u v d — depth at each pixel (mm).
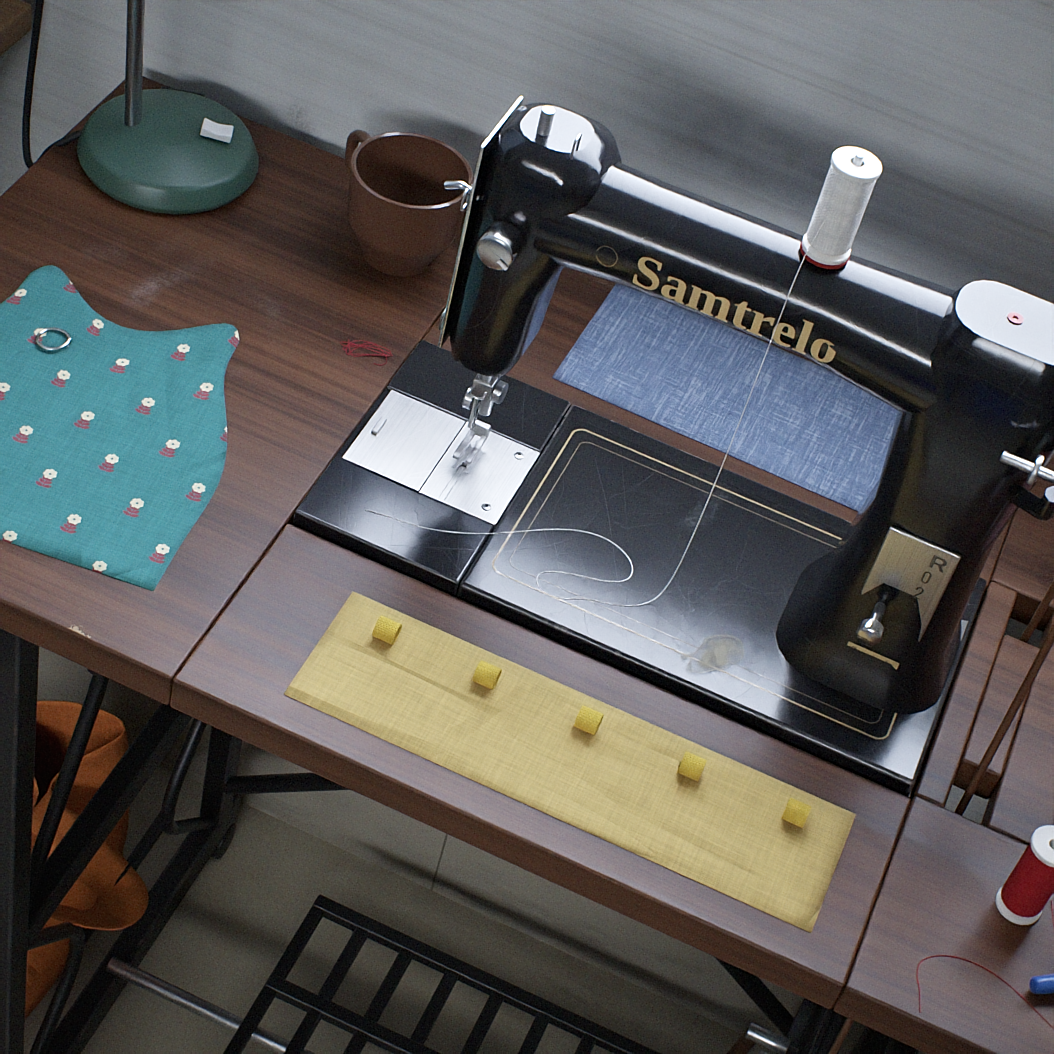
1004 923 1117
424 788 1109
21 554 1167
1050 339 1056
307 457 1258
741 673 1193
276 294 1352
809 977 1078
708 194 1393
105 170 1378
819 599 1194
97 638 1137
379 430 1271
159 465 1231
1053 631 1118
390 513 1228
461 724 1142
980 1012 1076
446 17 1385
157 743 1613
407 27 1401
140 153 1384
